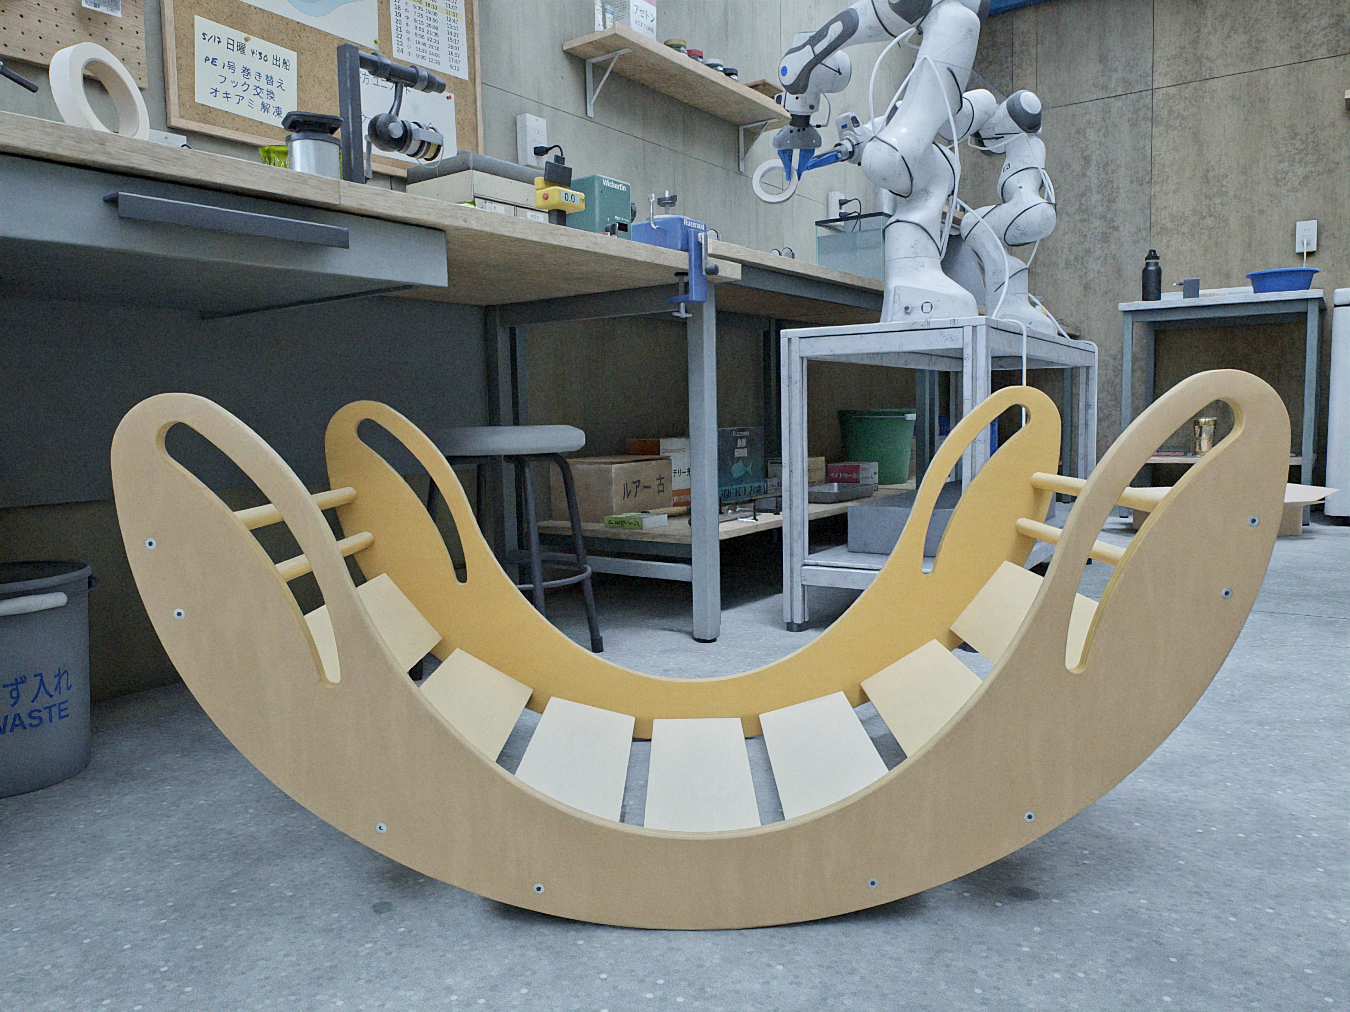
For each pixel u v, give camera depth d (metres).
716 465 1.893
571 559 2.105
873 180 1.901
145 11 1.594
